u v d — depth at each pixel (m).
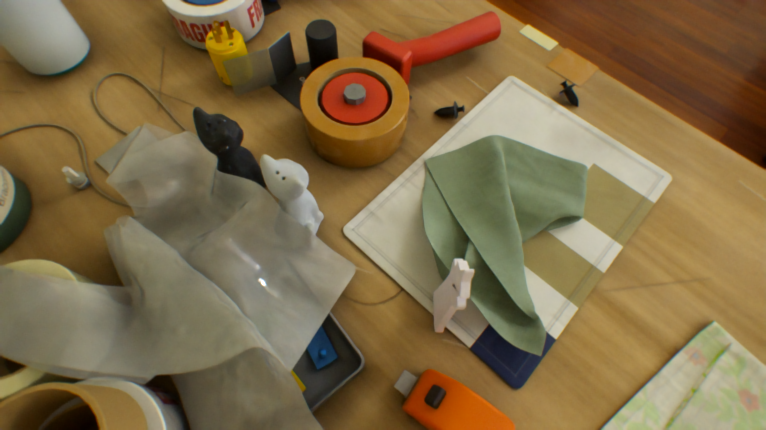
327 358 0.333
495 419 0.261
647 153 0.439
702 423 0.318
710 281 0.375
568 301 0.362
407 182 0.415
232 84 0.467
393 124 0.386
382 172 0.423
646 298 0.367
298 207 0.337
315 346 0.337
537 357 0.340
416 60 0.453
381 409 0.323
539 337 0.329
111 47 0.497
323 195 0.409
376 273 0.373
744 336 0.353
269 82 0.473
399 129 0.399
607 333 0.353
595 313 0.360
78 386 0.241
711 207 0.410
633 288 0.371
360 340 0.347
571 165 0.421
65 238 0.384
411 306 0.360
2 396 0.280
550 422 0.321
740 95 1.492
